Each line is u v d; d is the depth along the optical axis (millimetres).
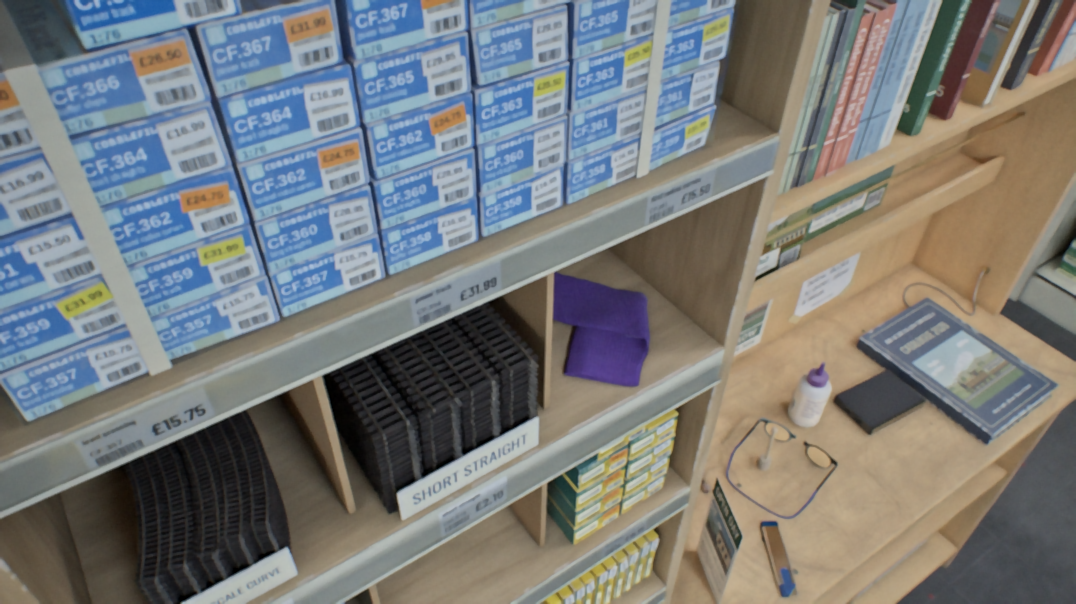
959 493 1810
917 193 1538
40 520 507
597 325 722
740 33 560
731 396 1556
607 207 502
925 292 1778
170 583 500
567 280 774
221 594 520
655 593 1013
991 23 1049
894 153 1020
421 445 575
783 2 519
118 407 382
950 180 1571
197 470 539
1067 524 2242
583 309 743
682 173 528
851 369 1610
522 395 603
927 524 1752
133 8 298
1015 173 1565
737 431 1494
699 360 704
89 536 576
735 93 585
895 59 919
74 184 321
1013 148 1549
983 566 2147
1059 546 2193
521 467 629
